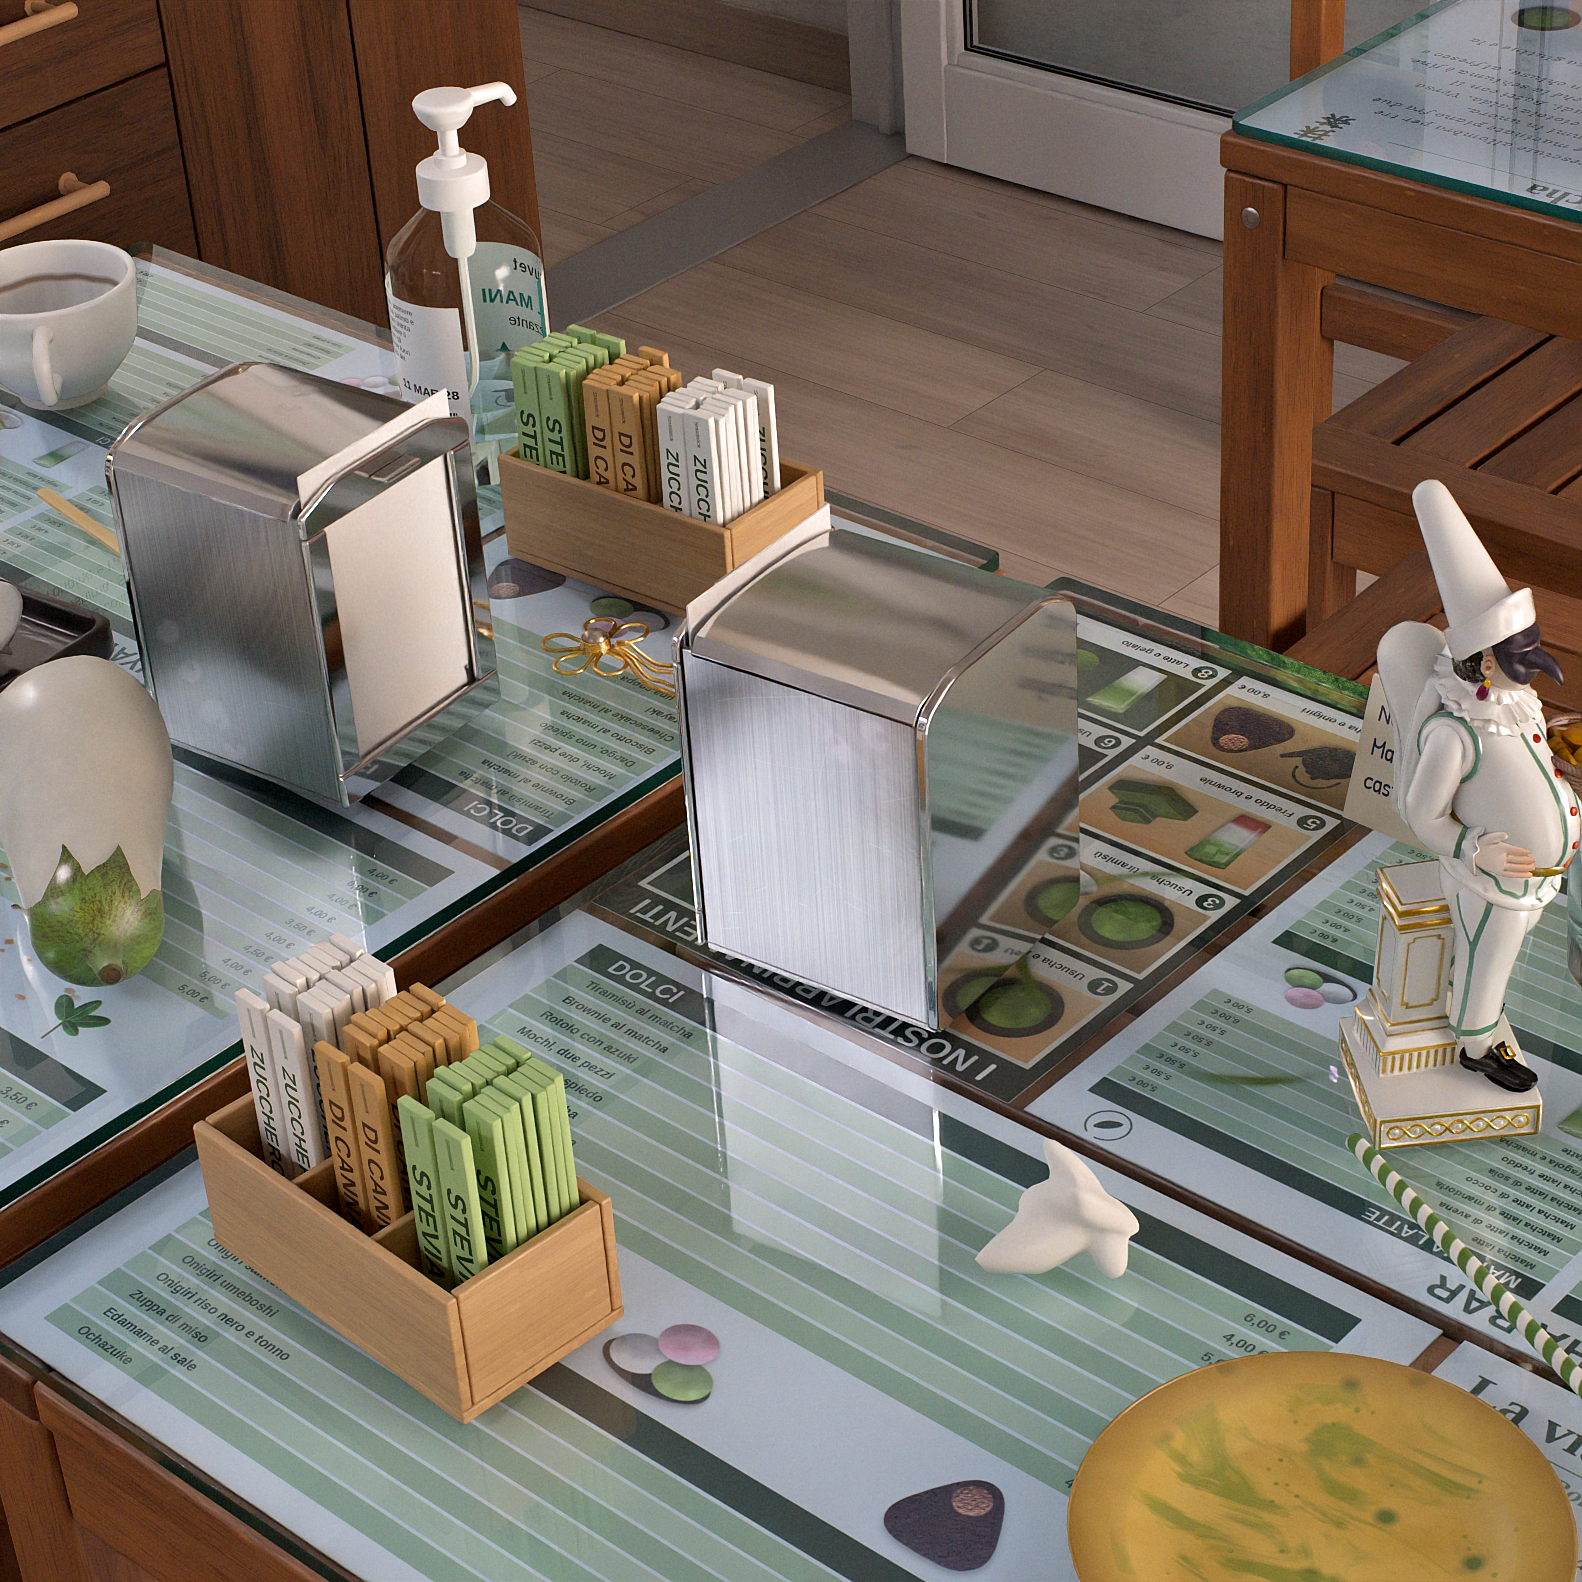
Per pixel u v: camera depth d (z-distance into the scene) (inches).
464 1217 41.80
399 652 54.41
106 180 124.04
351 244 134.33
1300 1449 40.89
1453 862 44.28
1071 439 153.76
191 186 127.19
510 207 140.42
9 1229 47.22
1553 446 89.41
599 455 58.87
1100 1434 40.84
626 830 54.78
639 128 188.03
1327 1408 41.25
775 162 182.43
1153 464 151.29
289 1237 43.90
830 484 151.47
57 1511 45.72
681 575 58.59
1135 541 145.49
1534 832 43.32
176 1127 49.10
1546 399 91.69
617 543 59.27
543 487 59.84
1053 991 49.93
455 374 62.15
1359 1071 46.51
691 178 181.66
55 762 51.37
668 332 165.71
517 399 59.59
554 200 180.24
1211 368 158.98
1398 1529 39.70
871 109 185.70
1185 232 172.09
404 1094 42.62
